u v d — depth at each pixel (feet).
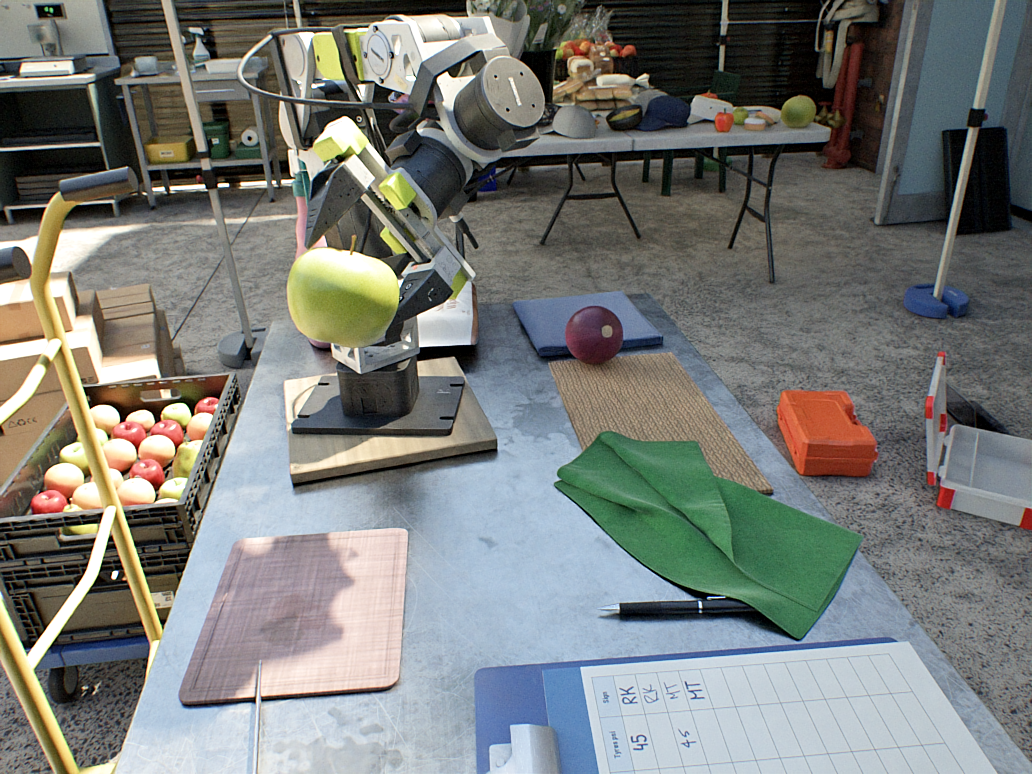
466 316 3.530
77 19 17.265
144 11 17.595
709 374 3.324
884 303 11.797
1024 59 14.417
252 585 2.202
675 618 2.070
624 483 2.589
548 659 1.956
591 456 2.741
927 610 6.127
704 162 19.907
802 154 21.558
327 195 1.809
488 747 1.721
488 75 1.883
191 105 9.017
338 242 2.650
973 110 10.154
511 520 2.462
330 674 1.911
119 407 6.511
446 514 2.498
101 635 5.266
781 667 1.889
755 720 1.756
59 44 16.717
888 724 1.735
